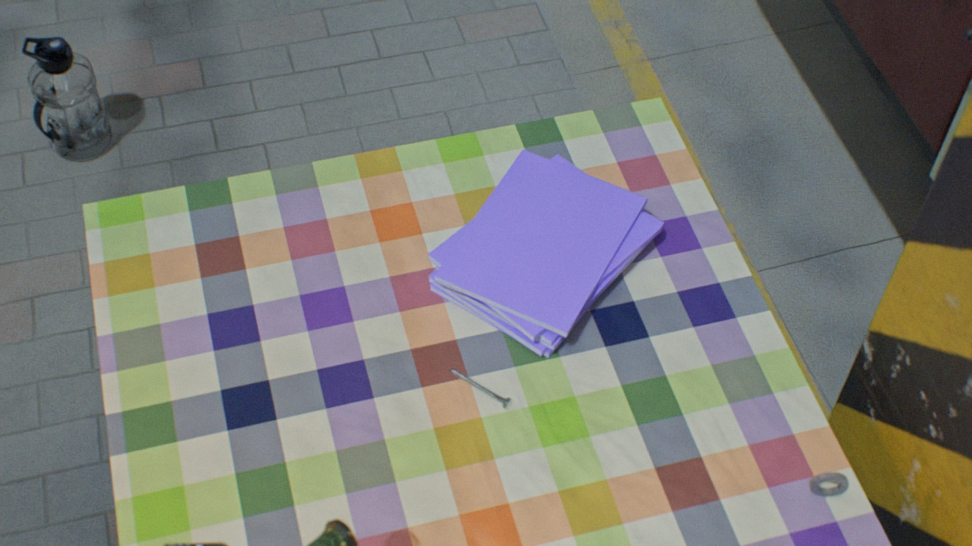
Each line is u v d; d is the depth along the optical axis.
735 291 1.514
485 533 1.312
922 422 1.308
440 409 1.404
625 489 1.347
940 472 1.293
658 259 1.543
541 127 1.679
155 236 1.550
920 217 1.232
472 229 1.495
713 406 1.413
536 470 1.359
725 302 1.504
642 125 1.684
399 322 1.477
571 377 1.434
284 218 1.572
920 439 1.320
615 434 1.388
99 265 1.520
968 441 1.228
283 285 1.507
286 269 1.522
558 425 1.394
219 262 1.527
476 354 1.451
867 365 1.404
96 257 1.528
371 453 1.368
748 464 1.368
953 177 1.162
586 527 1.318
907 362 1.314
